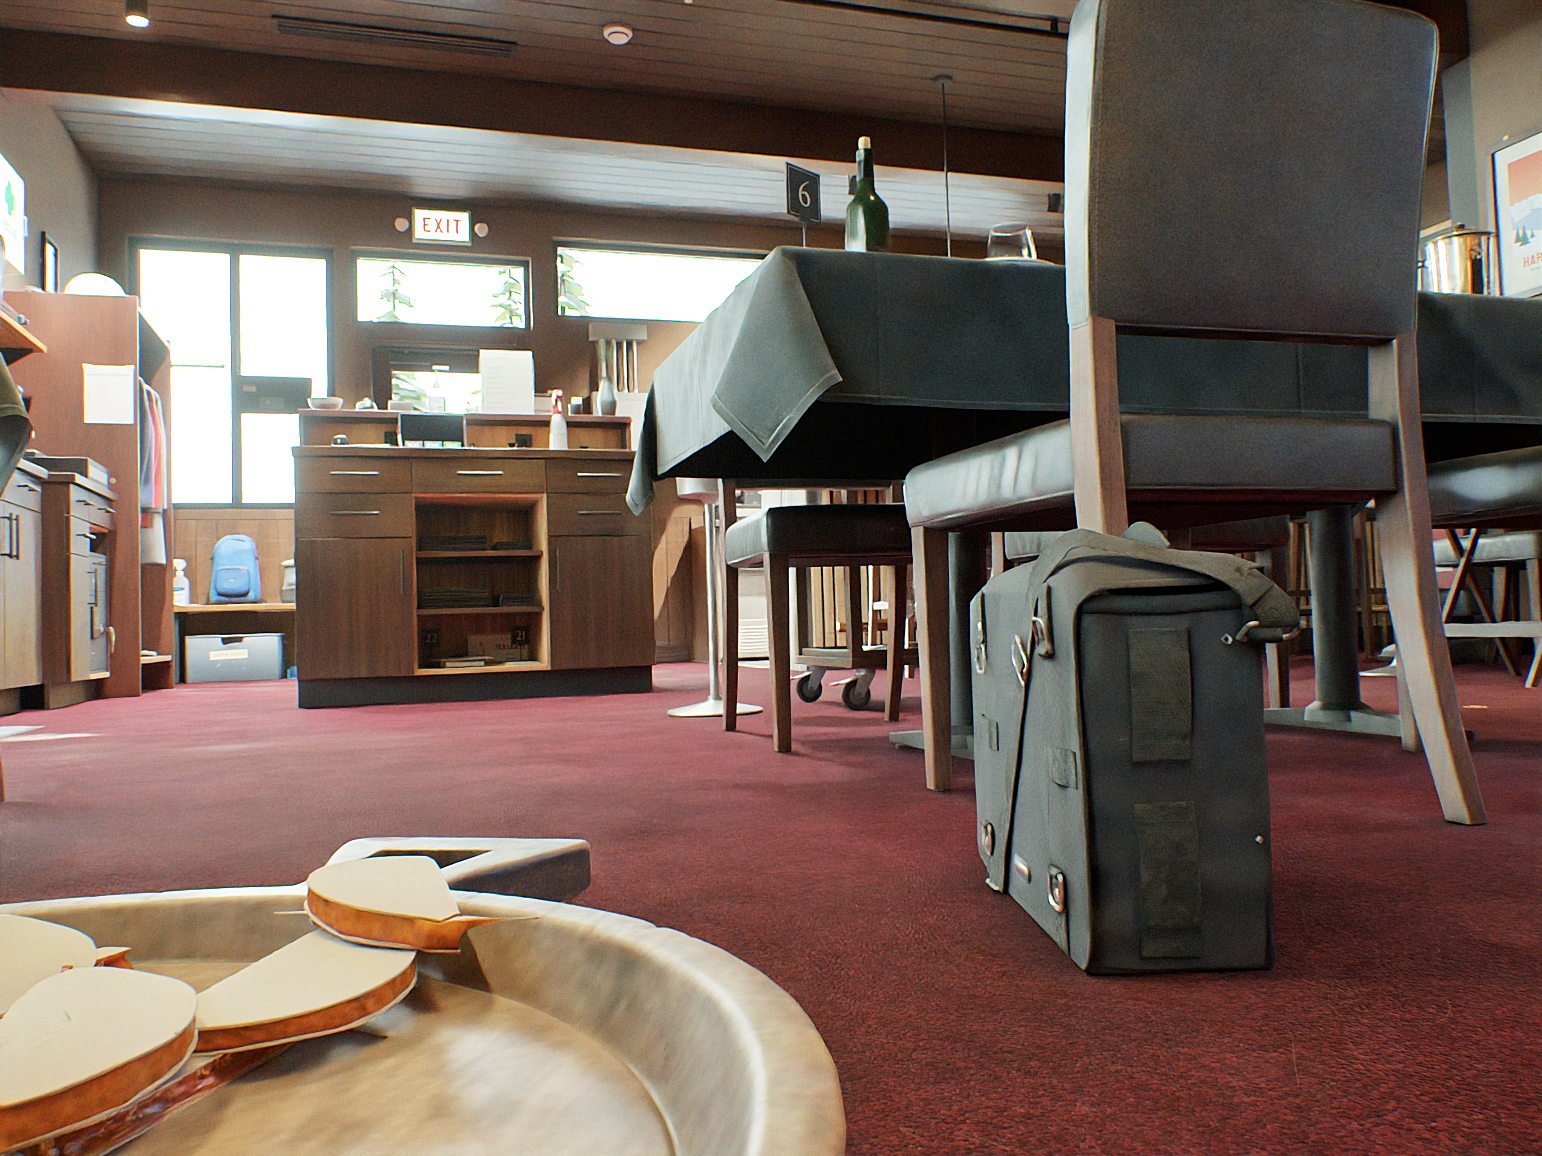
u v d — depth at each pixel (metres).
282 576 7.364
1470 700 2.945
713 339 1.831
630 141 6.223
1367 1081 0.617
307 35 5.516
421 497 4.313
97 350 5.354
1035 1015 0.736
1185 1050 0.669
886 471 2.442
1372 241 1.368
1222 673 0.820
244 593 7.028
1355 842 1.238
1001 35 5.756
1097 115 1.259
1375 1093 0.601
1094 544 0.859
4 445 1.645
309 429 4.675
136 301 5.411
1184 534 1.820
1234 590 0.798
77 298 5.339
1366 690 3.398
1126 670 0.818
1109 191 1.271
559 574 4.354
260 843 1.437
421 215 7.671
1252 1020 0.714
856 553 2.308
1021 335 1.657
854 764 2.043
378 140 6.755
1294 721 2.354
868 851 1.274
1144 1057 0.661
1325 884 1.056
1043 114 6.684
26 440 1.619
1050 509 1.410
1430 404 1.877
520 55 5.807
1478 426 2.459
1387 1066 0.636
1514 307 1.937
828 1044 0.697
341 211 7.573
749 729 2.776
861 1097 0.618
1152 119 1.271
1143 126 1.269
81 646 4.734
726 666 2.729
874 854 1.257
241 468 7.422
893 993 0.788
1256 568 0.816
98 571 5.128
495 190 7.584
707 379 1.877
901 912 1.005
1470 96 5.508
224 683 6.641
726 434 2.346
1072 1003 0.757
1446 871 1.091
